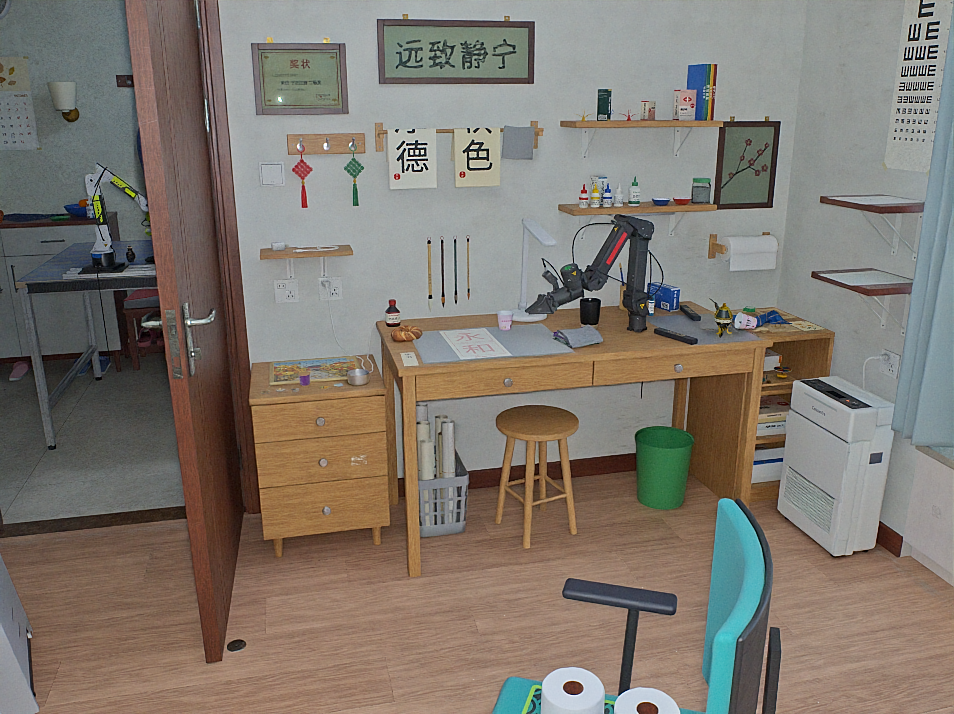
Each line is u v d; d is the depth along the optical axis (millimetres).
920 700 2146
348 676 2263
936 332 2395
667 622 2491
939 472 2619
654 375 2735
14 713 2008
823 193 3101
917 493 2722
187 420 2087
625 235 2751
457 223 3038
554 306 2697
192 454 2116
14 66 4586
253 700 2170
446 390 2577
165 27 2033
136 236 5009
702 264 3323
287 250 2855
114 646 2387
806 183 3198
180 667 2298
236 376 3000
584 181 3104
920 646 2362
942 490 2612
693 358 2751
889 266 2785
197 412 2179
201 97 2662
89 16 4602
